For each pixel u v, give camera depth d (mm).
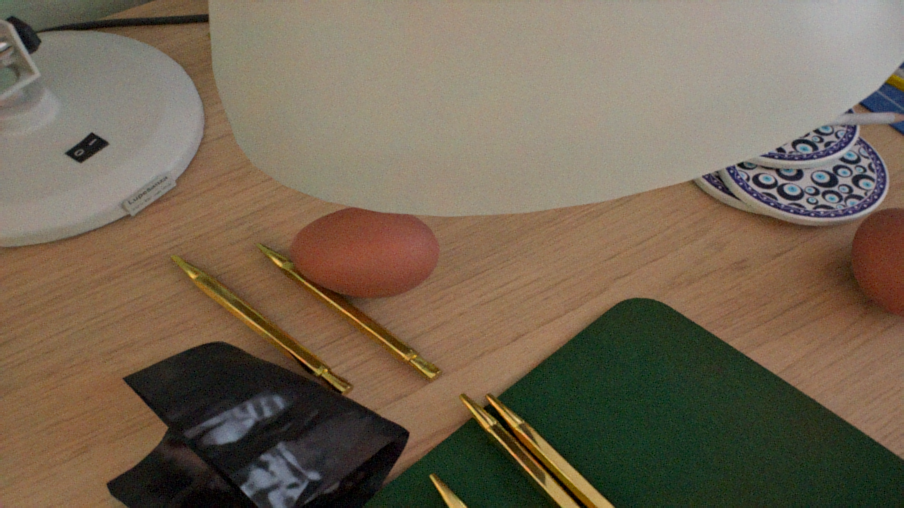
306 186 151
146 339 423
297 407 384
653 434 394
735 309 442
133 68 503
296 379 394
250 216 471
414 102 125
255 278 446
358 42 125
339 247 398
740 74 120
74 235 456
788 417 401
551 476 374
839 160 486
